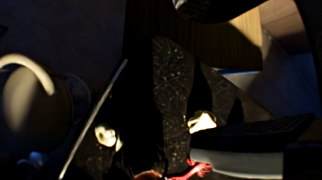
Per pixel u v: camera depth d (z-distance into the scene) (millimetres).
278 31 1425
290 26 1218
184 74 411
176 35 563
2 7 1217
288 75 1599
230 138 52
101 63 1360
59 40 1315
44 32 1296
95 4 1352
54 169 1290
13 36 1248
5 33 1231
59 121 618
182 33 566
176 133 408
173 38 562
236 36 591
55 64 1311
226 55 585
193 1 77
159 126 403
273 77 1563
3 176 1207
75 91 1299
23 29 1264
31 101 594
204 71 417
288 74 1599
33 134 594
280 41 1532
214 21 97
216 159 55
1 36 1224
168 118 406
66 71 1324
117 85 392
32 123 594
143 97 399
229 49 587
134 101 396
